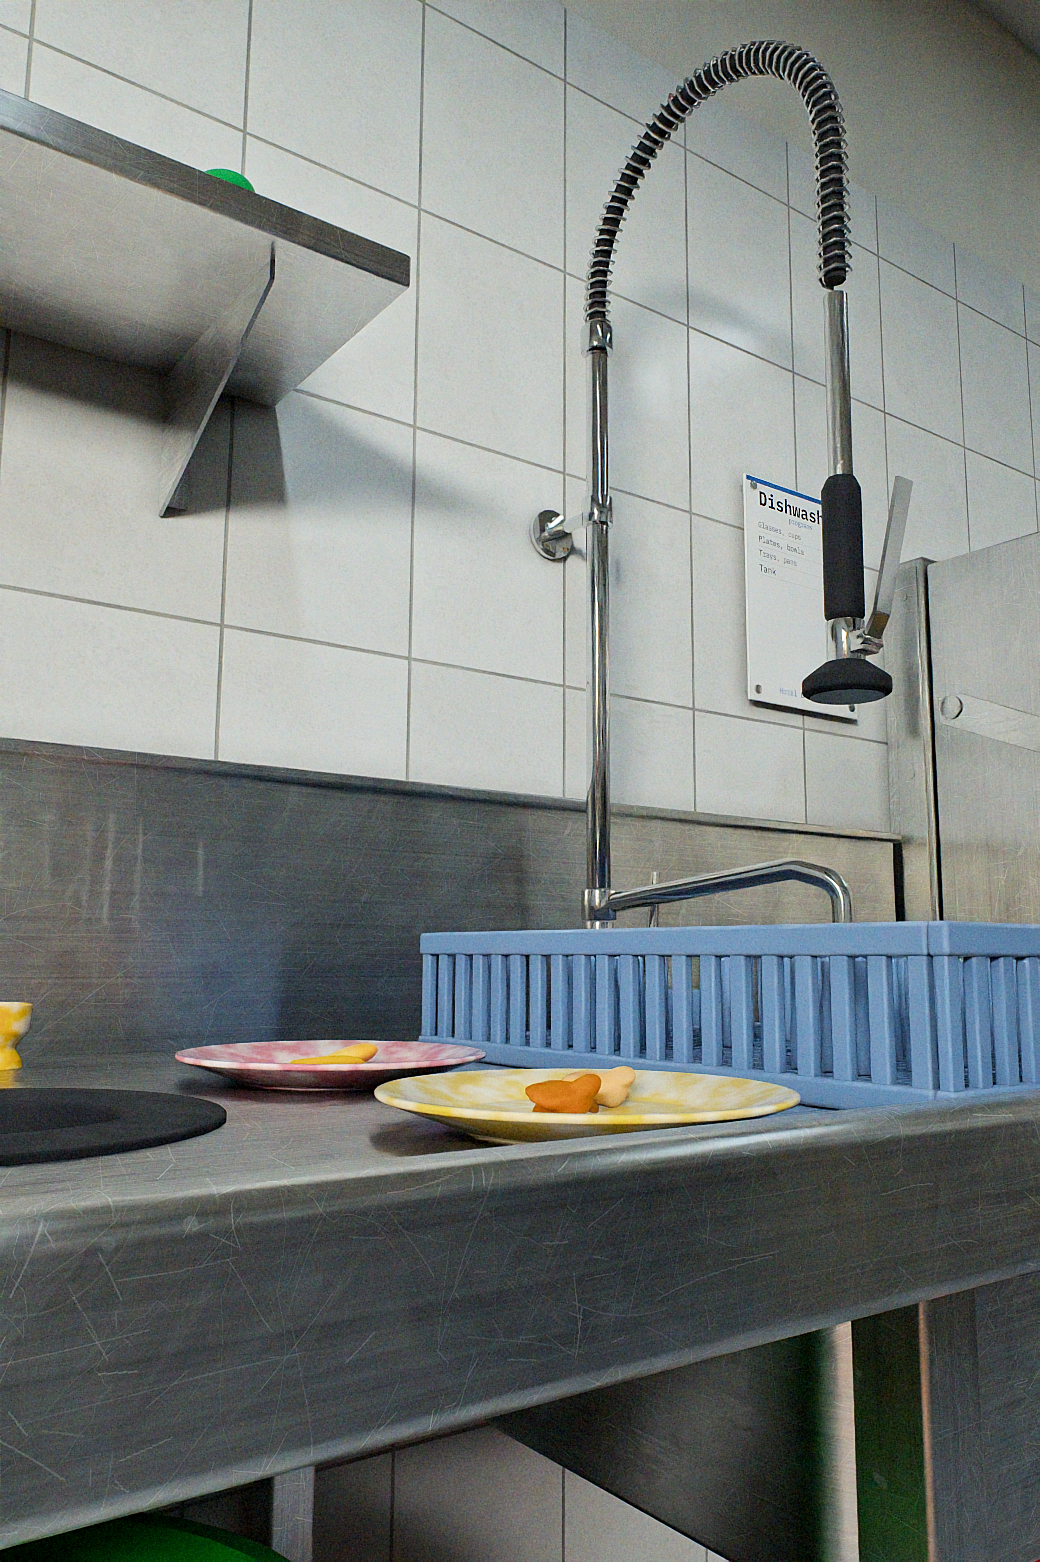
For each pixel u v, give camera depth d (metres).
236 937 1.035
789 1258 0.403
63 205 0.828
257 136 1.162
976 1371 0.503
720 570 1.486
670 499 1.447
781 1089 0.563
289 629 1.120
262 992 1.043
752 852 1.434
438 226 1.283
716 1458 0.688
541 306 1.359
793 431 1.604
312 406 1.164
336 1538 1.044
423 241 1.269
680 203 1.522
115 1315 0.272
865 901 1.550
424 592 1.217
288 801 1.080
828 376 0.997
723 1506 0.682
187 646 1.058
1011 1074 0.612
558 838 1.260
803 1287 0.405
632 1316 0.360
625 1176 0.365
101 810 0.979
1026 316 2.014
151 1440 0.274
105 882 0.974
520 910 1.219
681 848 1.365
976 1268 0.463
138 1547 0.688
